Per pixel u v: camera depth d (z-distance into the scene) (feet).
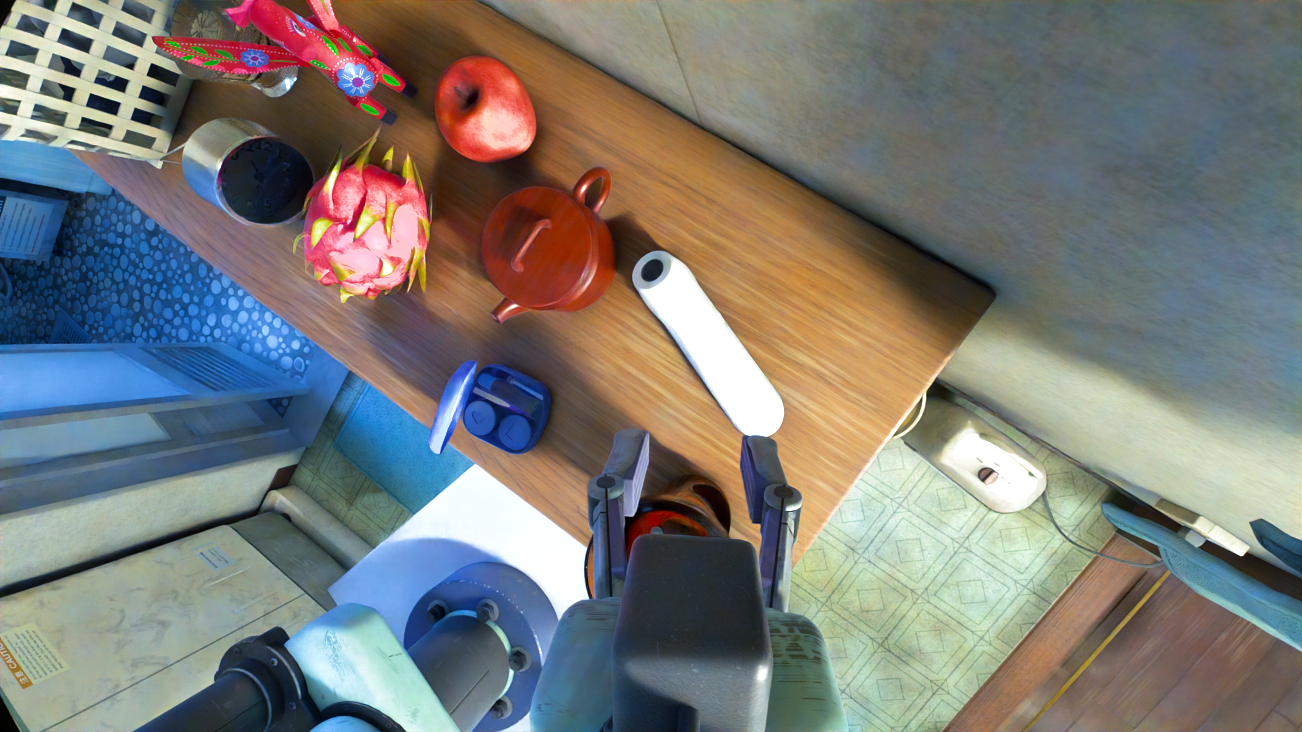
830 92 0.728
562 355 1.316
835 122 0.805
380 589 1.958
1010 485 2.723
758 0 0.624
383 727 1.238
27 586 3.166
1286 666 3.107
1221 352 0.763
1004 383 2.110
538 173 1.304
